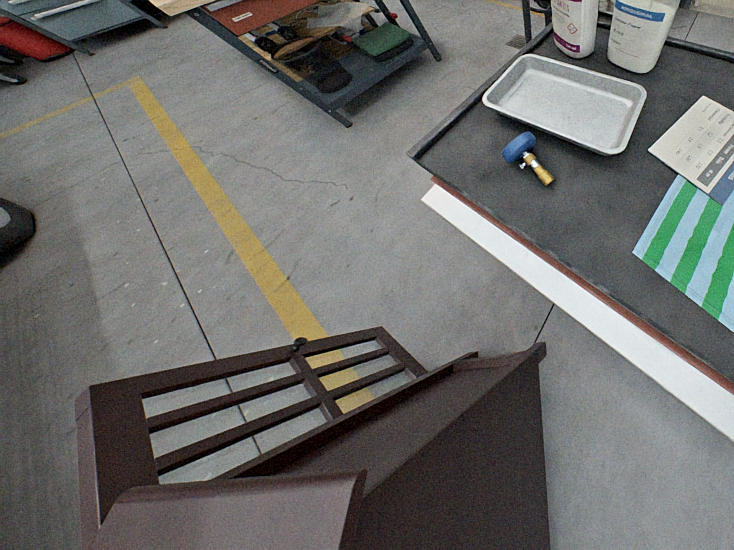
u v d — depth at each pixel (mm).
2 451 821
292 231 1227
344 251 1155
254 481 270
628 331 240
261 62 1171
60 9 2189
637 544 657
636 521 678
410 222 1224
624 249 250
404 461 305
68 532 716
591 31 405
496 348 915
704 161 300
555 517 689
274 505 251
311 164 1471
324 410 535
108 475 330
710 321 212
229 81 2024
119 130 1737
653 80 401
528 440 590
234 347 957
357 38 1759
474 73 1921
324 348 685
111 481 326
